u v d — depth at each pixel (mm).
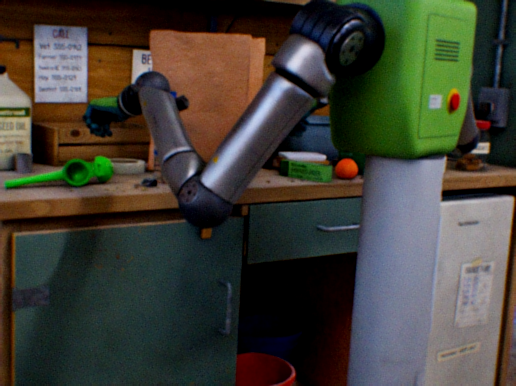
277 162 2158
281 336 2595
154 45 1929
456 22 1425
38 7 2082
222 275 1800
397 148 1377
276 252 1877
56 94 2144
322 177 1938
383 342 1470
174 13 2308
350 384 1538
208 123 1926
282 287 2647
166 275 1716
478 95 2576
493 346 2438
